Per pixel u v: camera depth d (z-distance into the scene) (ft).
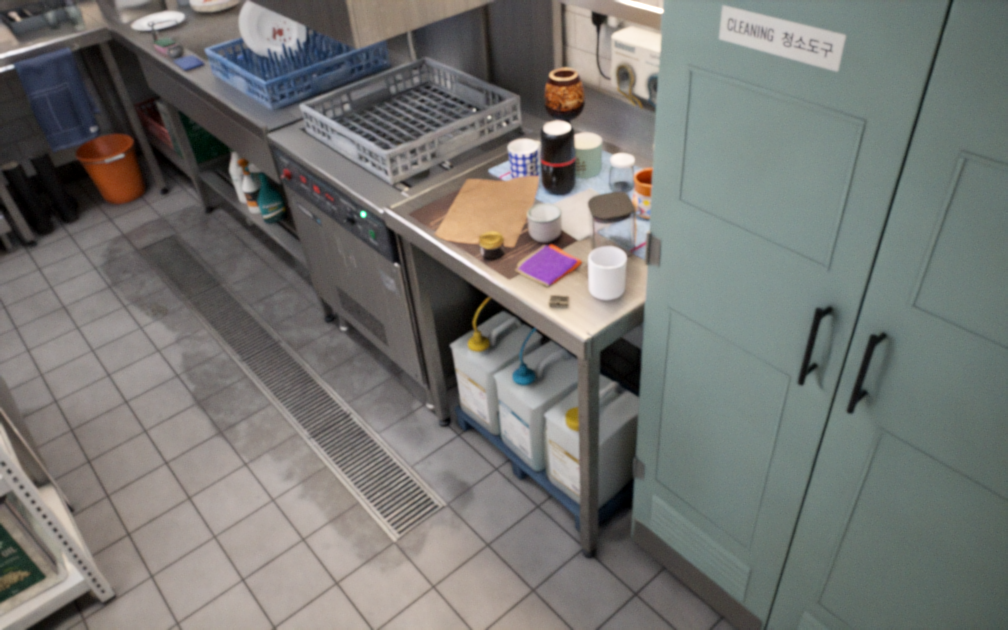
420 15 6.189
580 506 6.746
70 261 11.808
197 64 9.905
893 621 4.889
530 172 6.894
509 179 7.047
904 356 3.881
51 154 13.471
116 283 11.254
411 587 7.084
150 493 8.175
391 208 6.730
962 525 4.101
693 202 4.514
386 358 9.536
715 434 5.412
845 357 4.191
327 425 8.732
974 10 2.906
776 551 5.506
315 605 7.019
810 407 4.564
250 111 8.708
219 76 9.510
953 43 3.017
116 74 11.836
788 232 4.079
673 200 4.635
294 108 8.678
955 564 4.267
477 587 7.032
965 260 3.396
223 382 9.428
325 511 7.819
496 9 7.692
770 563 5.633
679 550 6.553
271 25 9.569
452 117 8.125
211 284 11.059
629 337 8.897
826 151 3.675
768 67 3.704
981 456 3.808
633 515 6.929
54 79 11.019
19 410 9.324
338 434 8.613
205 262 11.495
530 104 7.990
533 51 7.557
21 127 12.978
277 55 9.418
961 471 3.942
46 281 11.436
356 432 8.616
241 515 7.862
